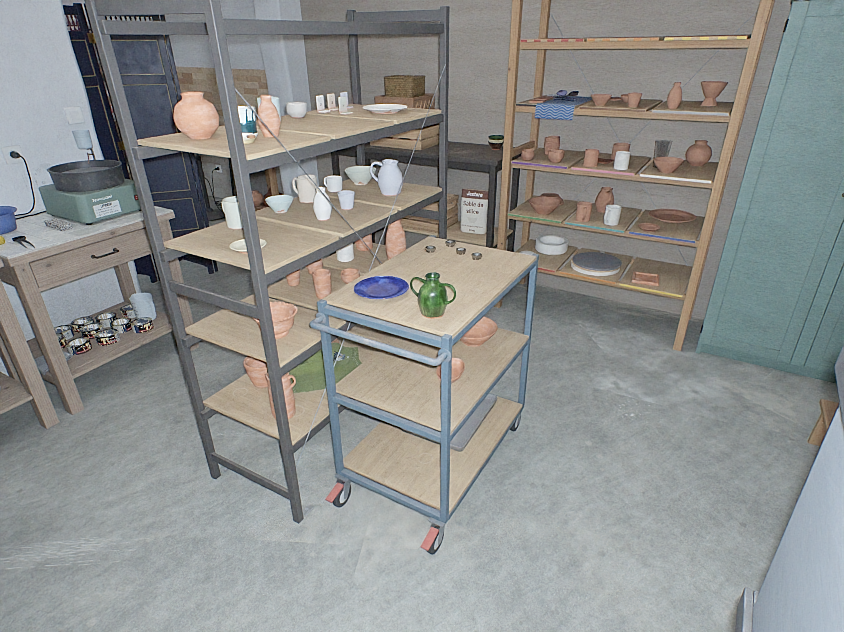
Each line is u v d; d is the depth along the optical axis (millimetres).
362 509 2142
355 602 1795
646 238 3057
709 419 2621
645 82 3150
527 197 3751
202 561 1943
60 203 2664
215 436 2544
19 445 2511
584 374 2972
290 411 2050
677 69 3046
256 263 1578
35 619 1768
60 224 2574
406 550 1971
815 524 603
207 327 2014
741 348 2998
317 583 1858
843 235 2560
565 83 3372
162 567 1925
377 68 3995
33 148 2812
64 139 2925
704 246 2879
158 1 1363
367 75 4061
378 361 2123
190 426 2612
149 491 2244
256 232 1550
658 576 1872
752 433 2529
